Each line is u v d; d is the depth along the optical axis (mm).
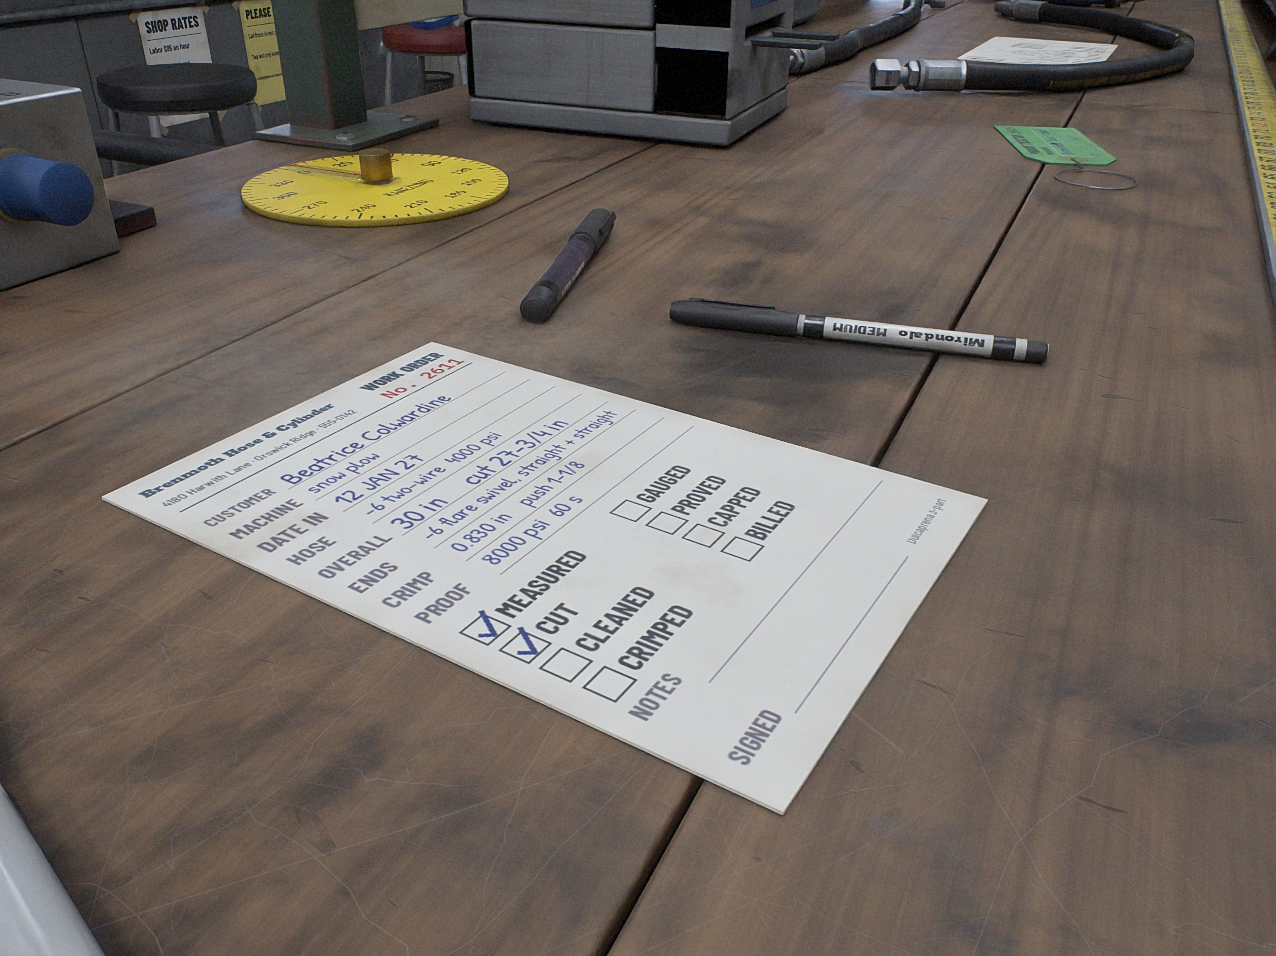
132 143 885
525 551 276
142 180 611
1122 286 471
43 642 242
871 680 235
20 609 253
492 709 225
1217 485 314
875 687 233
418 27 3012
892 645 244
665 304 443
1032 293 462
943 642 247
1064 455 330
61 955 156
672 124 703
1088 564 276
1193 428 347
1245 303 454
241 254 494
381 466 315
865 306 444
